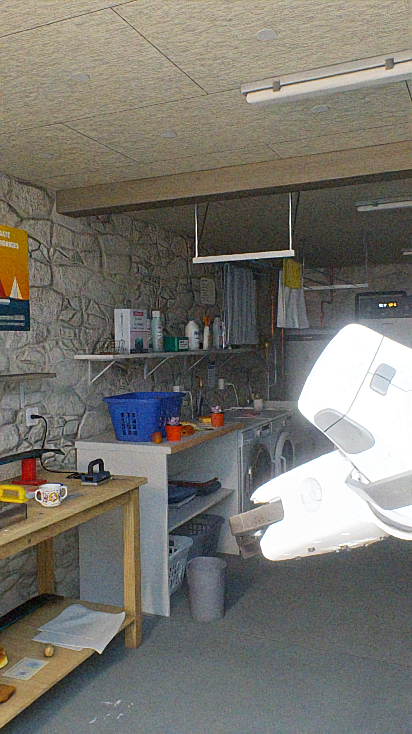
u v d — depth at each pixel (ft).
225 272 11.390
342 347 1.131
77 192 10.859
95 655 9.647
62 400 11.253
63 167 9.641
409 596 11.664
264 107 7.315
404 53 5.939
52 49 5.816
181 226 14.642
